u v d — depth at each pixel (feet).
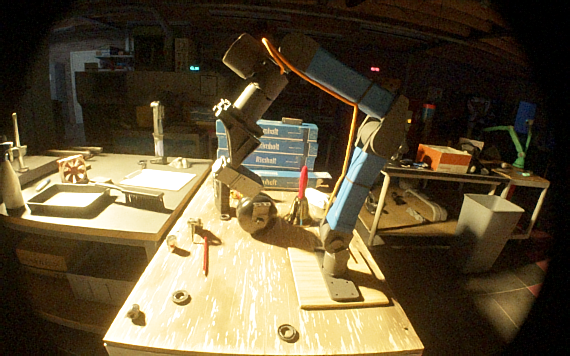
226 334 1.527
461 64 21.923
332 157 17.139
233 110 1.448
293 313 1.738
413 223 7.489
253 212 2.403
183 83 13.364
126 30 19.586
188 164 4.577
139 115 8.203
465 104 23.354
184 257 2.203
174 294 1.762
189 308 1.687
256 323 1.631
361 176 1.737
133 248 4.211
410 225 7.350
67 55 20.005
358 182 1.756
